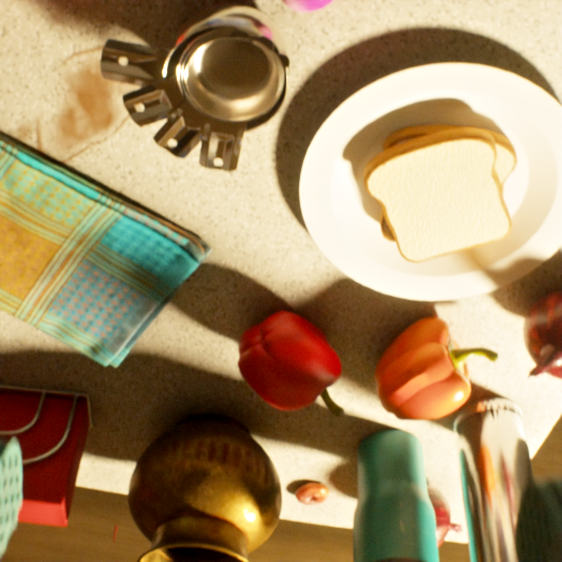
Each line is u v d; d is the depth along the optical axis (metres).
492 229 0.674
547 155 0.647
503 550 0.723
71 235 0.718
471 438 0.821
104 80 0.631
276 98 0.574
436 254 0.693
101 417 0.890
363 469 0.867
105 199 0.686
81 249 0.729
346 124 0.632
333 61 0.615
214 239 0.728
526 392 0.842
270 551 1.003
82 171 0.686
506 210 0.661
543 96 0.607
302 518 0.999
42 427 0.838
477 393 0.845
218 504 0.786
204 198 0.701
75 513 0.981
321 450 0.912
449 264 0.726
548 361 0.705
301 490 0.946
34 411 0.851
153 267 0.731
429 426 0.880
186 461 0.794
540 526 0.172
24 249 0.727
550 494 0.174
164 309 0.784
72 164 0.682
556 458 1.205
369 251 0.716
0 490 0.167
